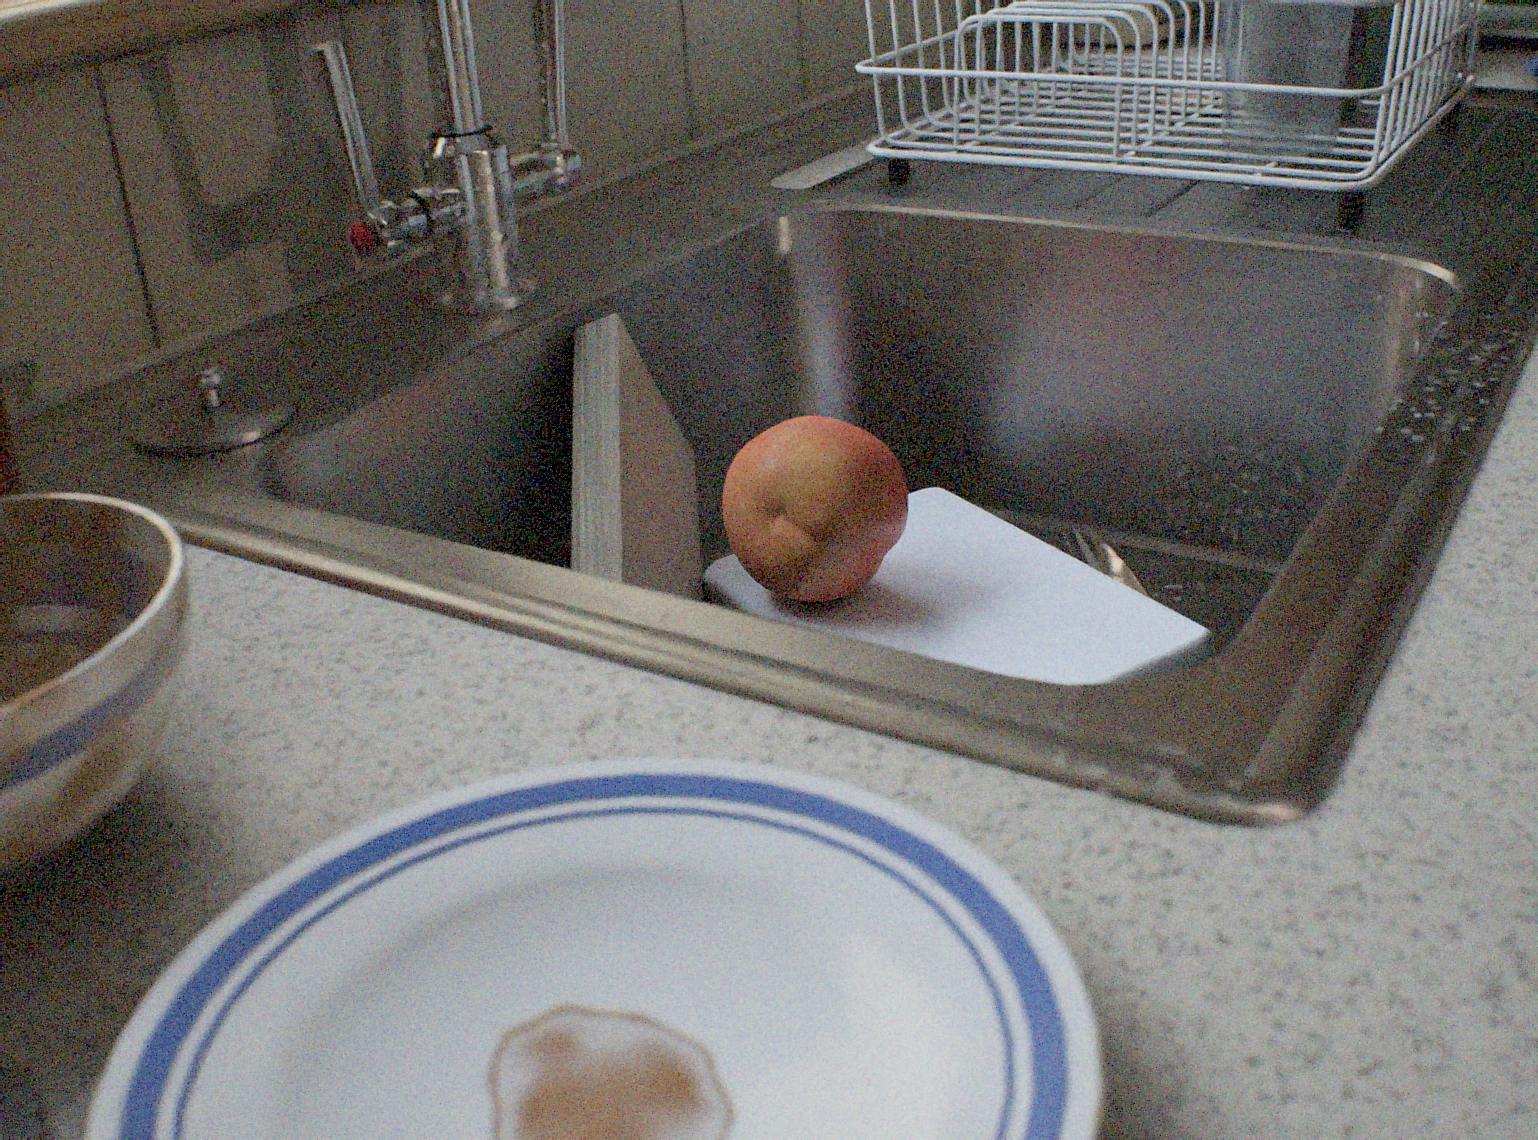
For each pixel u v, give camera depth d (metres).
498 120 0.878
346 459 0.624
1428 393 0.561
